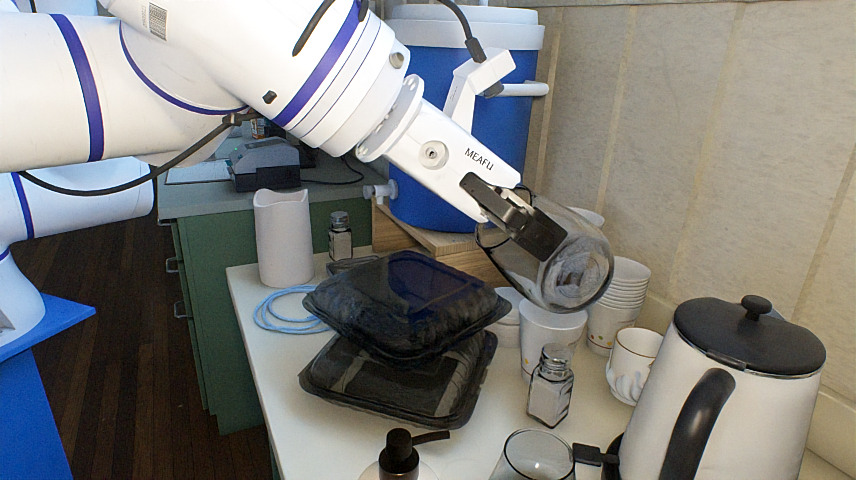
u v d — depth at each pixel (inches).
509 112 31.96
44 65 12.03
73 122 12.68
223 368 66.52
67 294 104.02
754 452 16.51
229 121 14.42
